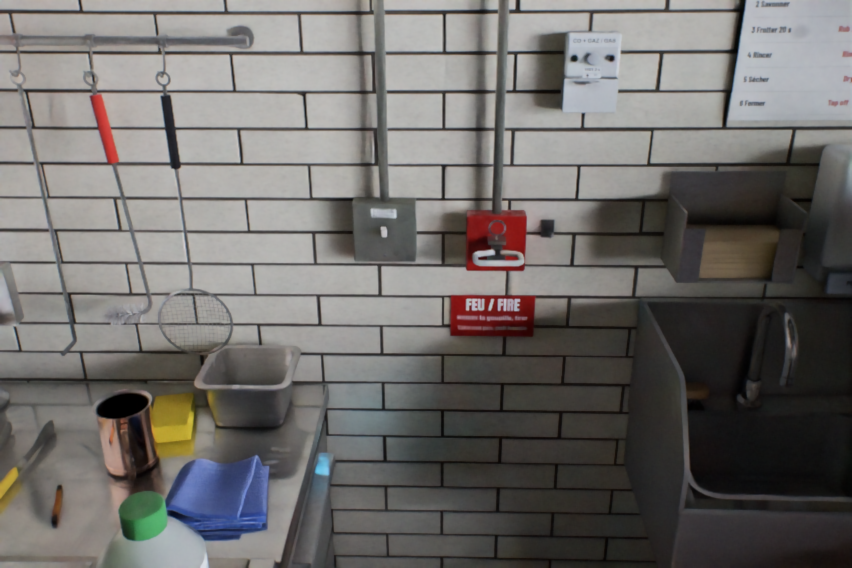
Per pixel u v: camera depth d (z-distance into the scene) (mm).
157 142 1457
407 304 1576
